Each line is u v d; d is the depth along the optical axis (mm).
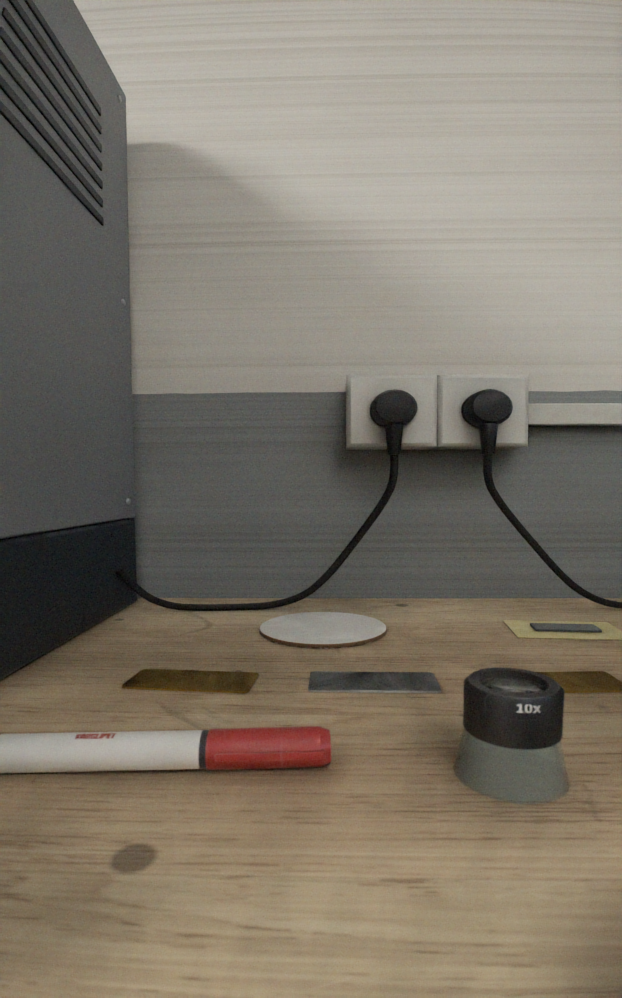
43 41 334
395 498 532
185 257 519
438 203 509
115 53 506
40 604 342
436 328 518
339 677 306
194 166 512
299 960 123
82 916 136
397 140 505
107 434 445
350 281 517
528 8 492
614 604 468
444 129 503
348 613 452
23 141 320
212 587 544
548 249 509
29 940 128
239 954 124
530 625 415
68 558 379
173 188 514
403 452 528
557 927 131
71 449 383
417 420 484
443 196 508
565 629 398
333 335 521
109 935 130
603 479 525
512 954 124
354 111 504
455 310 516
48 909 138
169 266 520
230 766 203
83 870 152
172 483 537
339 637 380
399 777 202
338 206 511
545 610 471
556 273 511
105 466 441
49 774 204
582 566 532
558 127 500
